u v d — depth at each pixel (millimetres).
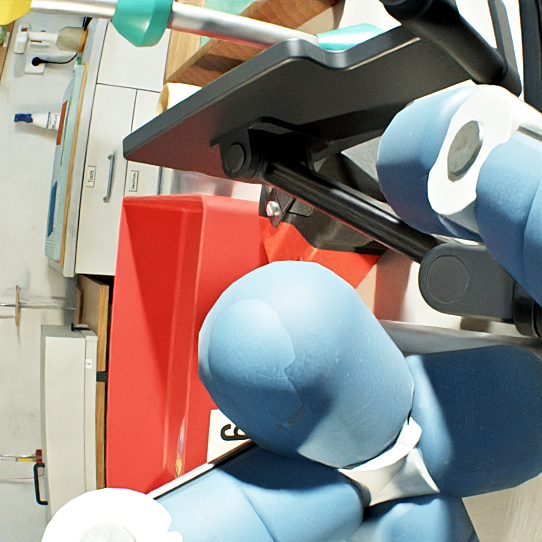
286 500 59
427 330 166
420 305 205
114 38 1618
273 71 133
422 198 69
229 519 57
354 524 63
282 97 148
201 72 383
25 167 2048
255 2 280
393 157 74
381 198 194
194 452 265
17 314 1901
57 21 2040
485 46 131
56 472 1606
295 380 56
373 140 217
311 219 211
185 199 281
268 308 58
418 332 165
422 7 107
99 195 1643
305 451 60
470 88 66
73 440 1631
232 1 381
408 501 65
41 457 1816
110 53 1617
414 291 209
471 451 63
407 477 63
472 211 56
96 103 1614
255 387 56
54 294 2138
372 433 61
